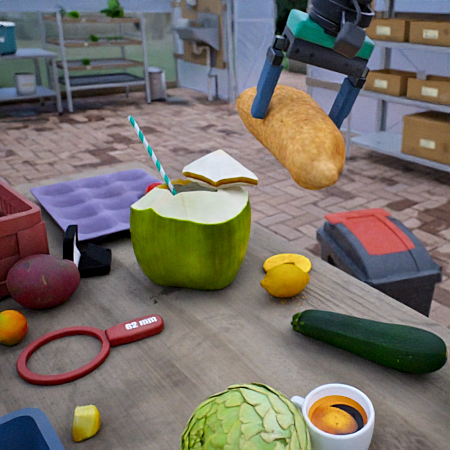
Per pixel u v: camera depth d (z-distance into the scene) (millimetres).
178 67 7095
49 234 943
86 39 6036
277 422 410
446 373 616
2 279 734
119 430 528
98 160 4043
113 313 716
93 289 772
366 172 3901
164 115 5579
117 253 878
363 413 493
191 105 6107
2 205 872
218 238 721
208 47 6231
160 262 732
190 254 719
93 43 5565
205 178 751
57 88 5392
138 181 1135
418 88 3639
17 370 603
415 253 1637
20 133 4748
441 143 3571
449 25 3365
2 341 633
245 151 4363
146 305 735
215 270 739
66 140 4566
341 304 746
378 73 3888
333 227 1800
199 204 725
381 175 3843
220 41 6075
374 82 3935
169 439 518
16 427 465
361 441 459
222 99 6517
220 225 720
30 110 5643
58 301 715
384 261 1599
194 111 5805
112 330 657
